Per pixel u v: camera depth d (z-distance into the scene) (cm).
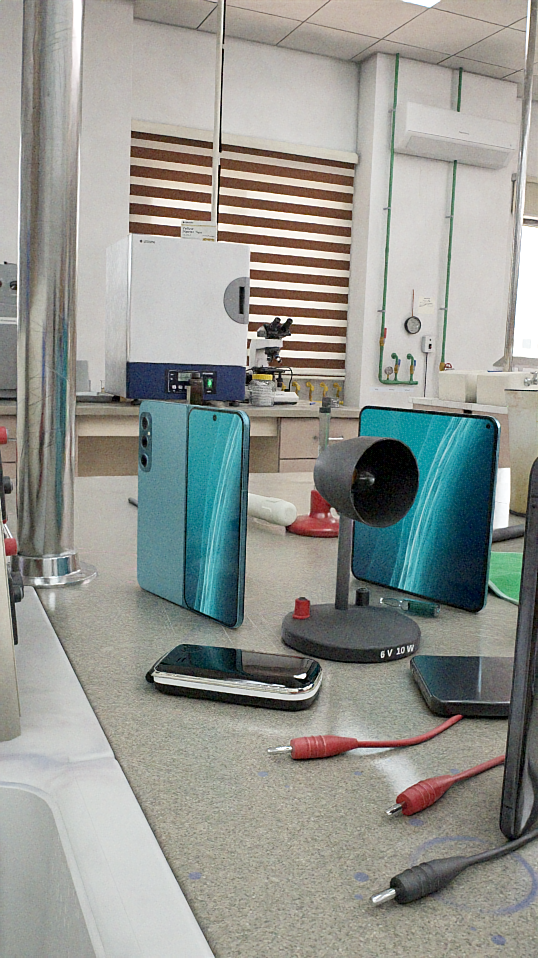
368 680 51.3
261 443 357.4
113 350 344.8
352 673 52.3
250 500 98.9
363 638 54.8
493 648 58.0
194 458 62.0
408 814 35.7
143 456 67.3
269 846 33.2
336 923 28.6
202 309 327.5
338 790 37.8
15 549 49.0
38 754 38.8
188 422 62.3
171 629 59.4
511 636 60.7
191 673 47.4
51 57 64.4
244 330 335.9
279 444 340.1
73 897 29.8
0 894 36.5
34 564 69.4
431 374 644.2
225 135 568.4
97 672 50.8
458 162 623.5
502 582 72.2
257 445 361.7
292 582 73.4
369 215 601.9
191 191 566.7
